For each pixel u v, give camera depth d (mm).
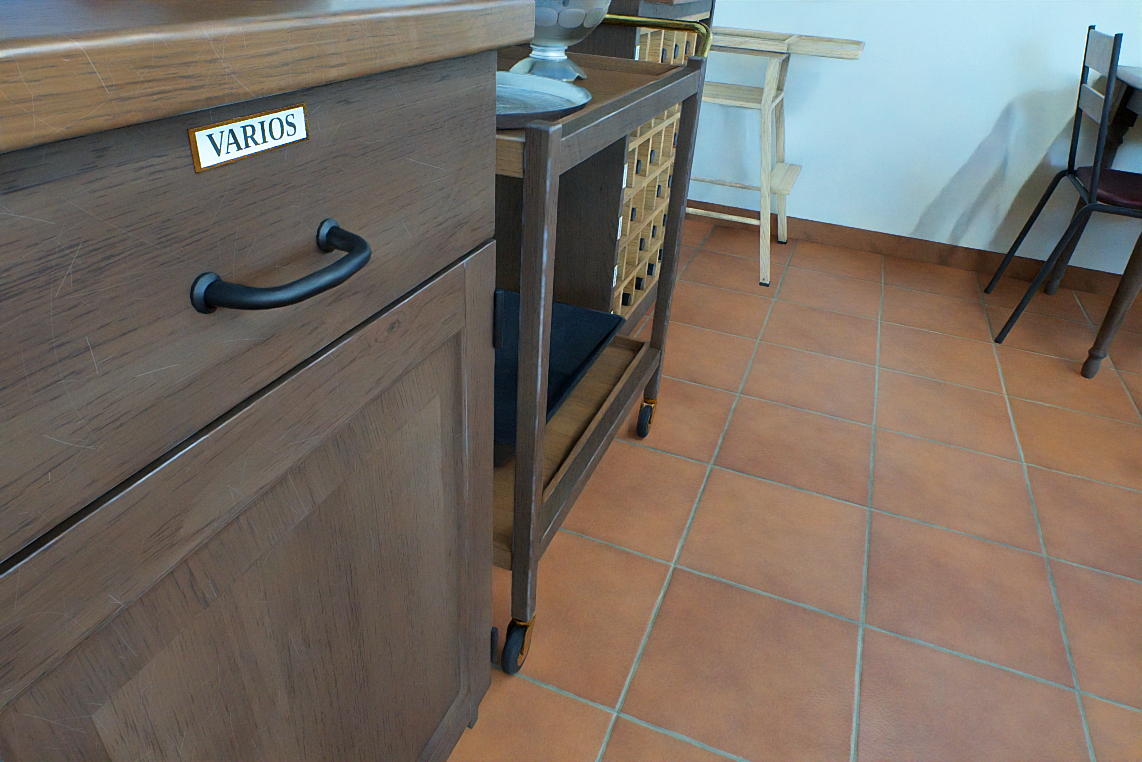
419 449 626
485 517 813
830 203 2820
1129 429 1825
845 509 1494
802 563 1353
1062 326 2346
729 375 1944
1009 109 2461
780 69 2514
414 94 491
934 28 2436
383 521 597
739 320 2240
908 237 2762
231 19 316
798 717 1076
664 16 1583
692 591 1279
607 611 1230
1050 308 2469
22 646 313
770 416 1782
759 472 1585
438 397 636
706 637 1194
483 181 615
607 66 1355
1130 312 2483
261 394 425
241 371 401
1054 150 2466
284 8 367
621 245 1709
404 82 477
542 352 850
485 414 742
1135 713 1108
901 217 2747
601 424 1312
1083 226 2430
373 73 413
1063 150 2456
